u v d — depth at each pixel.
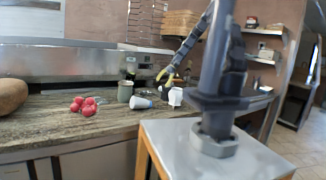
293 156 2.076
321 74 4.758
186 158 0.473
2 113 0.531
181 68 1.878
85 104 0.732
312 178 1.623
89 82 1.126
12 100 0.546
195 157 0.482
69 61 0.854
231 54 0.457
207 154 0.496
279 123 3.122
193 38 0.816
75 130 0.583
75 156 0.603
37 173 0.533
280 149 2.235
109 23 1.293
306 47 3.182
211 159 0.481
